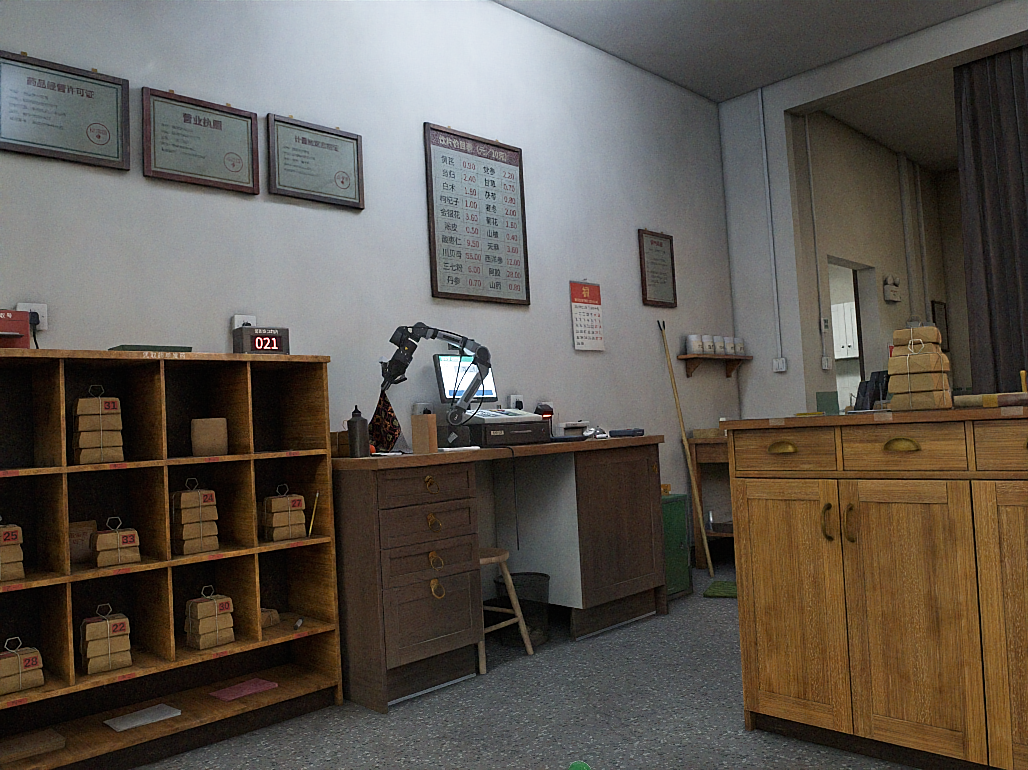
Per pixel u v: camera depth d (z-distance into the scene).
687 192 5.386
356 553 2.868
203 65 3.048
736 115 5.659
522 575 3.806
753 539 2.400
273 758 2.415
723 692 2.786
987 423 1.953
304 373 3.014
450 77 3.947
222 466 2.868
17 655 2.234
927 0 4.384
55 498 2.350
